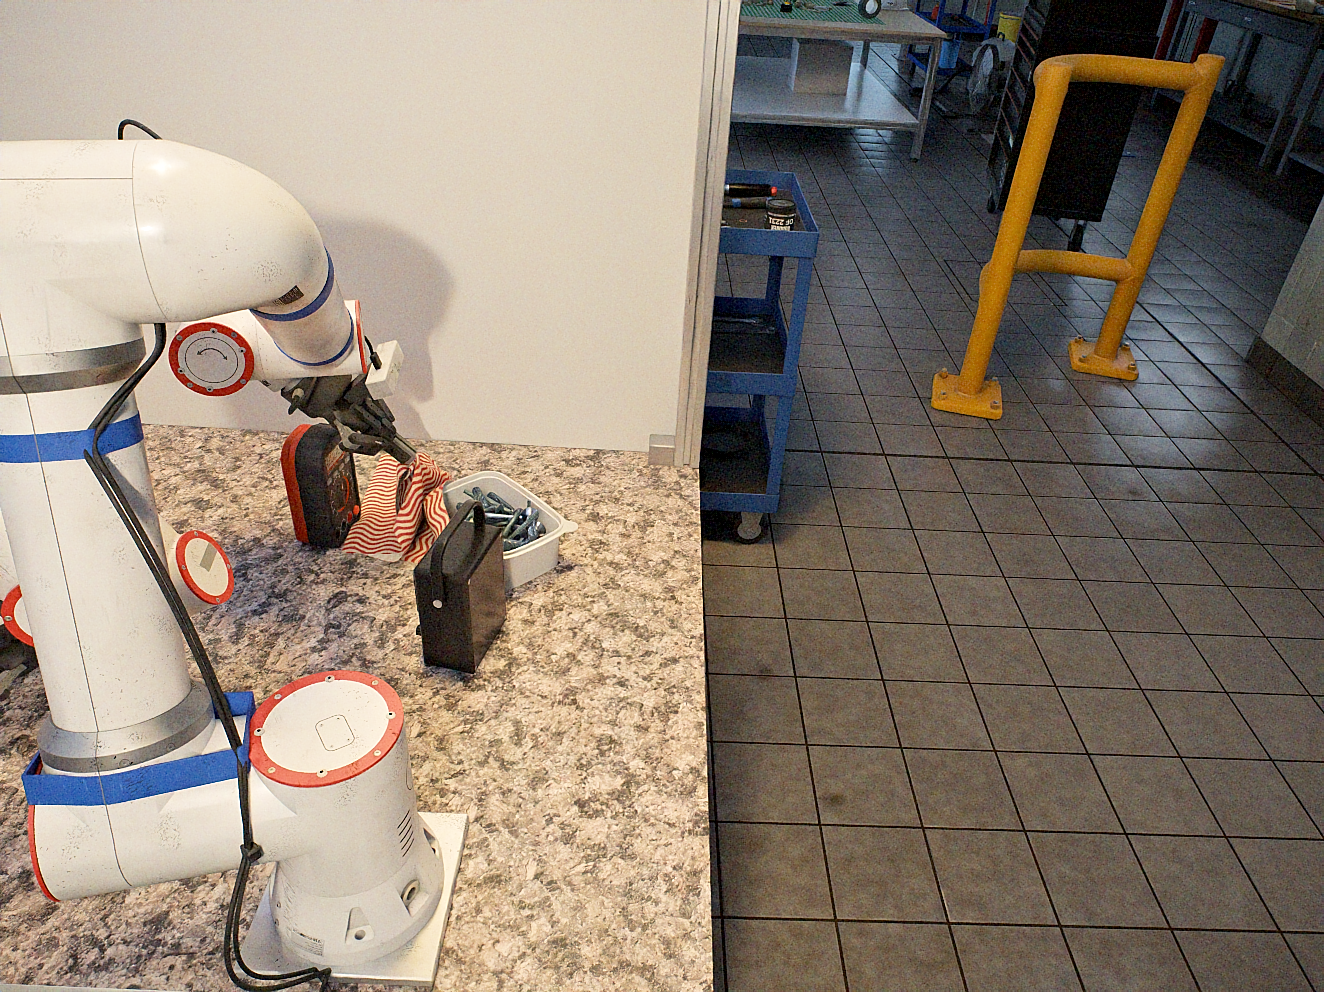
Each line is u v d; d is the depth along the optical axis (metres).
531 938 0.838
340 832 0.725
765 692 2.082
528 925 0.848
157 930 0.824
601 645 1.148
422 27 1.176
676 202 1.294
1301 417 3.322
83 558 0.631
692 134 1.244
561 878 0.888
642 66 1.198
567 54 1.191
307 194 1.294
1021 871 1.747
